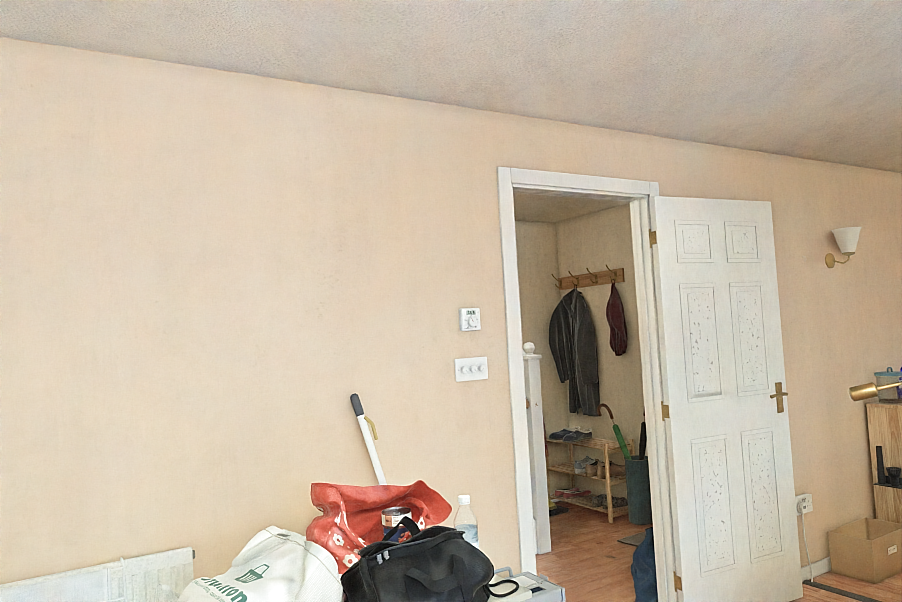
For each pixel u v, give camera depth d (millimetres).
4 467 1774
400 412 2385
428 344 2464
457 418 2505
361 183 2372
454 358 2517
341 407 2272
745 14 1962
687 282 3115
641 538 4341
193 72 2100
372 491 1913
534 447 4196
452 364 2511
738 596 3112
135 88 2009
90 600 1740
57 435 1841
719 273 3206
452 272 2541
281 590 1481
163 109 2046
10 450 1783
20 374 1807
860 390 2122
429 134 2533
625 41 2102
